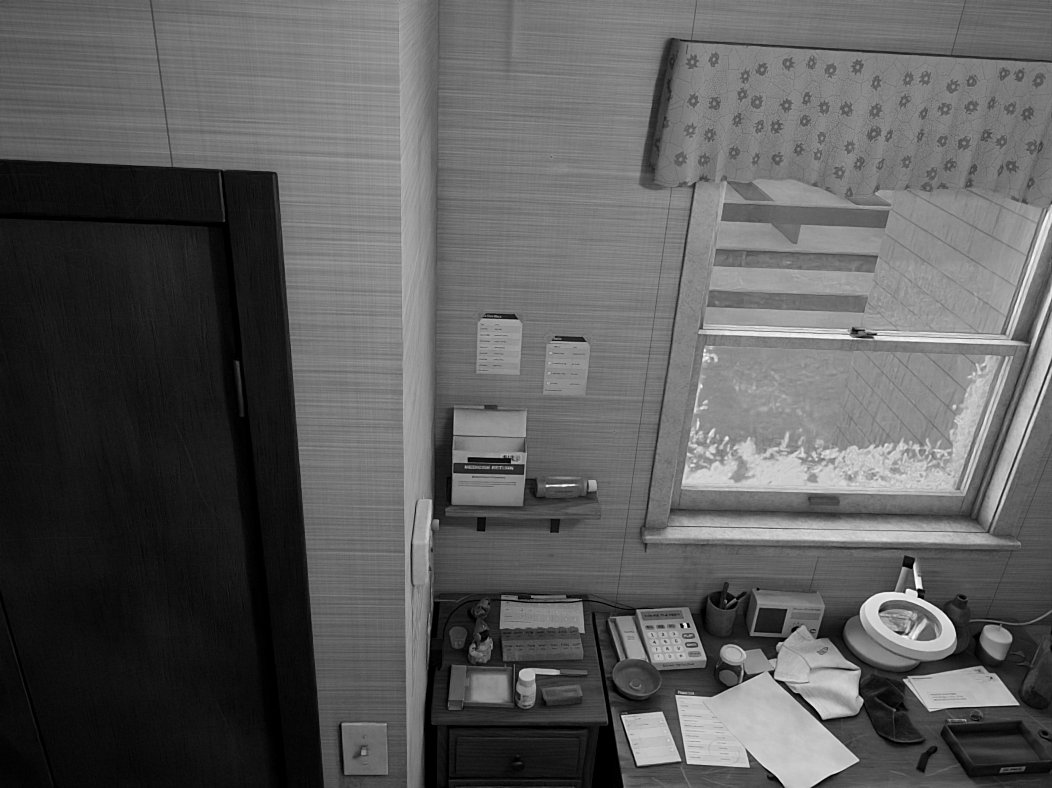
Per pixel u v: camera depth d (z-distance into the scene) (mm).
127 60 863
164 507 1114
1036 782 1894
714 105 1623
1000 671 2196
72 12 841
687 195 1813
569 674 2019
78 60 861
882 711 2022
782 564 2282
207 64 868
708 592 2315
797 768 1883
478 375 1986
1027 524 2255
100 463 1079
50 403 1038
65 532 1125
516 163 1767
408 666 1306
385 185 932
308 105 890
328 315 998
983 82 1620
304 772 1327
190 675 1249
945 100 1631
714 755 1910
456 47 1659
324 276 976
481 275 1875
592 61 1682
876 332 2073
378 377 1037
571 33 1657
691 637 2186
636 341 1964
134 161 909
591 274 1884
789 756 1919
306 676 1235
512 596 2258
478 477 1963
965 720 2024
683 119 1631
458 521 2173
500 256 1857
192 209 920
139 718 1284
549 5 1632
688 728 1973
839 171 1675
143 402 1043
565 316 1928
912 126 1646
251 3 844
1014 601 2377
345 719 1299
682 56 1591
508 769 1961
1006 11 1672
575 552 2234
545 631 2149
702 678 2117
